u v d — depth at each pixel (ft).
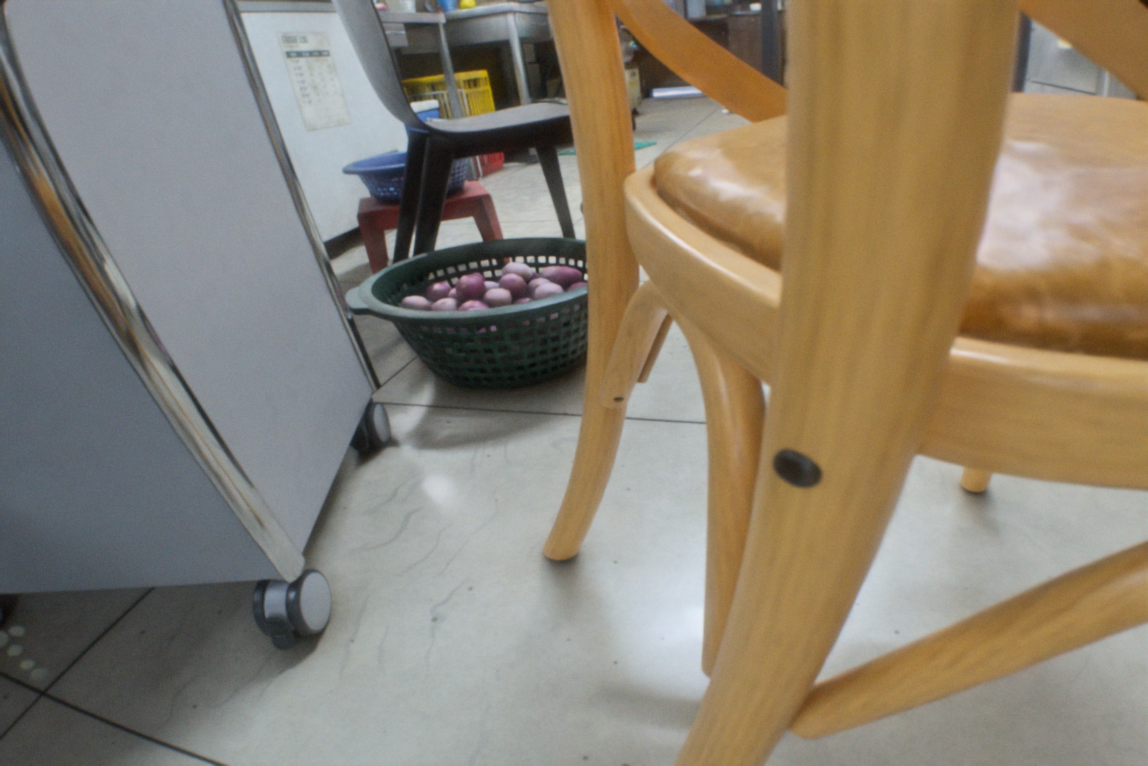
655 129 12.801
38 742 1.561
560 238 3.553
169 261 1.401
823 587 0.533
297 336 2.061
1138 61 0.286
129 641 1.910
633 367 1.340
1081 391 0.402
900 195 0.306
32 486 1.473
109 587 1.755
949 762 1.335
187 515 1.565
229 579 1.746
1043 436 0.434
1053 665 1.515
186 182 1.500
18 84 0.916
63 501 1.512
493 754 1.495
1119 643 1.534
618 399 1.495
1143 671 1.442
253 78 1.901
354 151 5.805
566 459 2.595
